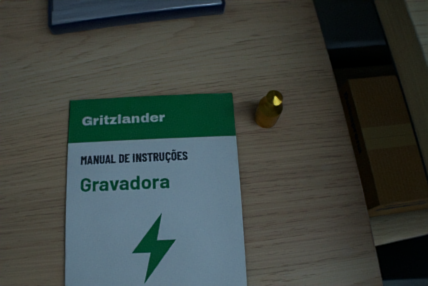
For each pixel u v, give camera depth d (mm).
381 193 760
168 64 366
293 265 325
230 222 330
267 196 338
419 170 771
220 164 341
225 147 345
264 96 332
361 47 1007
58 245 328
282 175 342
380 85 814
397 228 945
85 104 354
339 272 323
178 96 356
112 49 370
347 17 871
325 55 370
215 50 370
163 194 335
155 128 349
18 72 365
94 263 322
